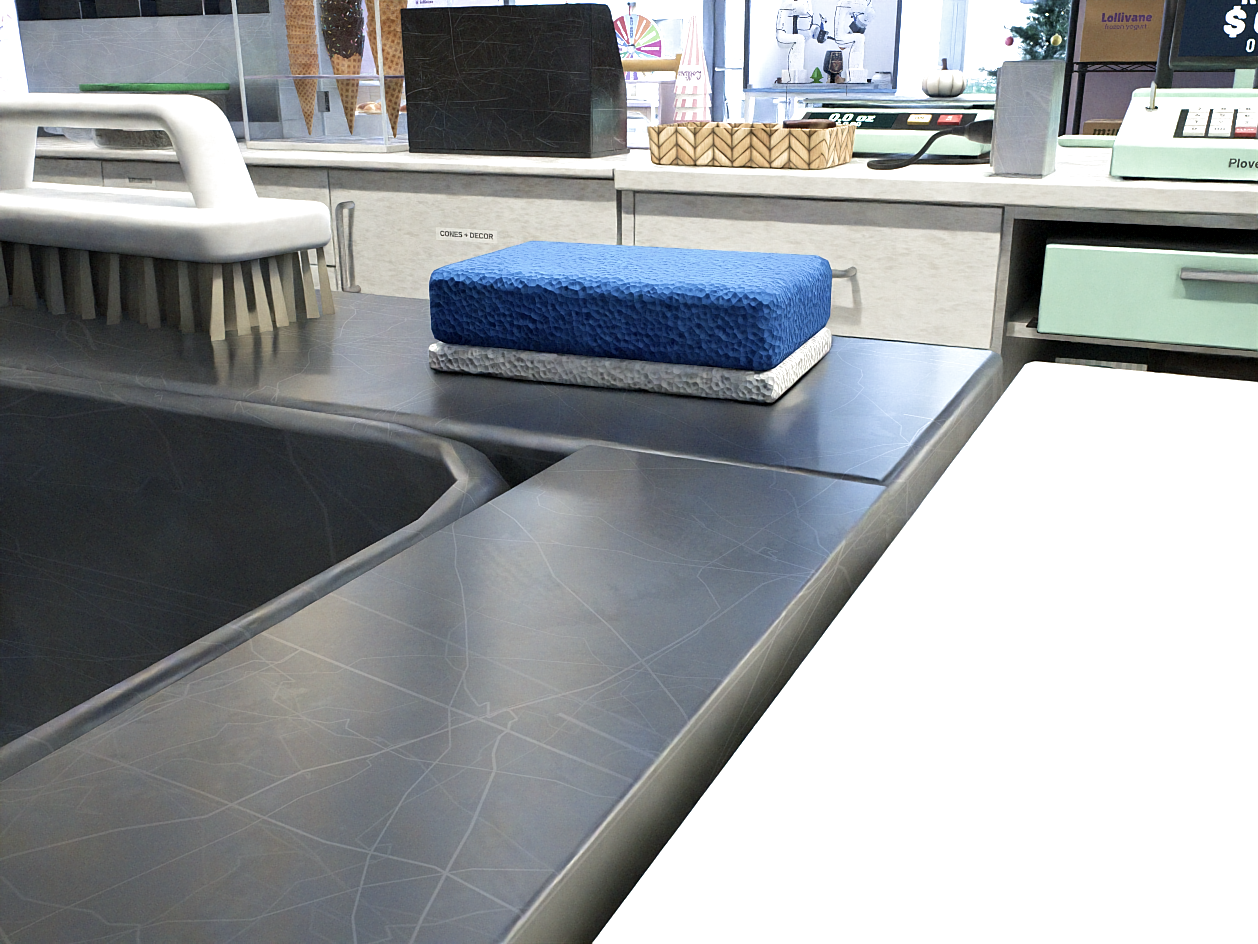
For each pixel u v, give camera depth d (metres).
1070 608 0.207
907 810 0.151
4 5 8.702
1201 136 1.350
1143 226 1.483
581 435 0.306
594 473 0.277
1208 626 0.200
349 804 0.153
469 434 0.316
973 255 1.441
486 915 0.133
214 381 0.361
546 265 0.363
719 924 0.131
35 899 0.136
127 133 1.995
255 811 0.151
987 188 1.391
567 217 1.666
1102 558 0.228
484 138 1.802
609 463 0.284
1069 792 0.154
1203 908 0.133
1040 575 0.220
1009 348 1.538
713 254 0.383
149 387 0.364
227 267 0.426
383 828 0.148
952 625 0.201
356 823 0.149
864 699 0.177
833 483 0.270
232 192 0.430
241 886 0.138
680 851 0.143
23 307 0.475
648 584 0.217
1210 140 1.336
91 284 0.450
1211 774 0.158
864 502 0.258
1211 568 0.223
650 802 0.162
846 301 1.526
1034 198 1.371
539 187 1.672
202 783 0.157
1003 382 1.532
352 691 0.181
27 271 0.467
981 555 0.229
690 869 0.140
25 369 0.387
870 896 0.135
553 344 0.352
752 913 0.133
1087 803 0.152
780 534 0.240
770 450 0.293
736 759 0.164
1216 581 0.217
